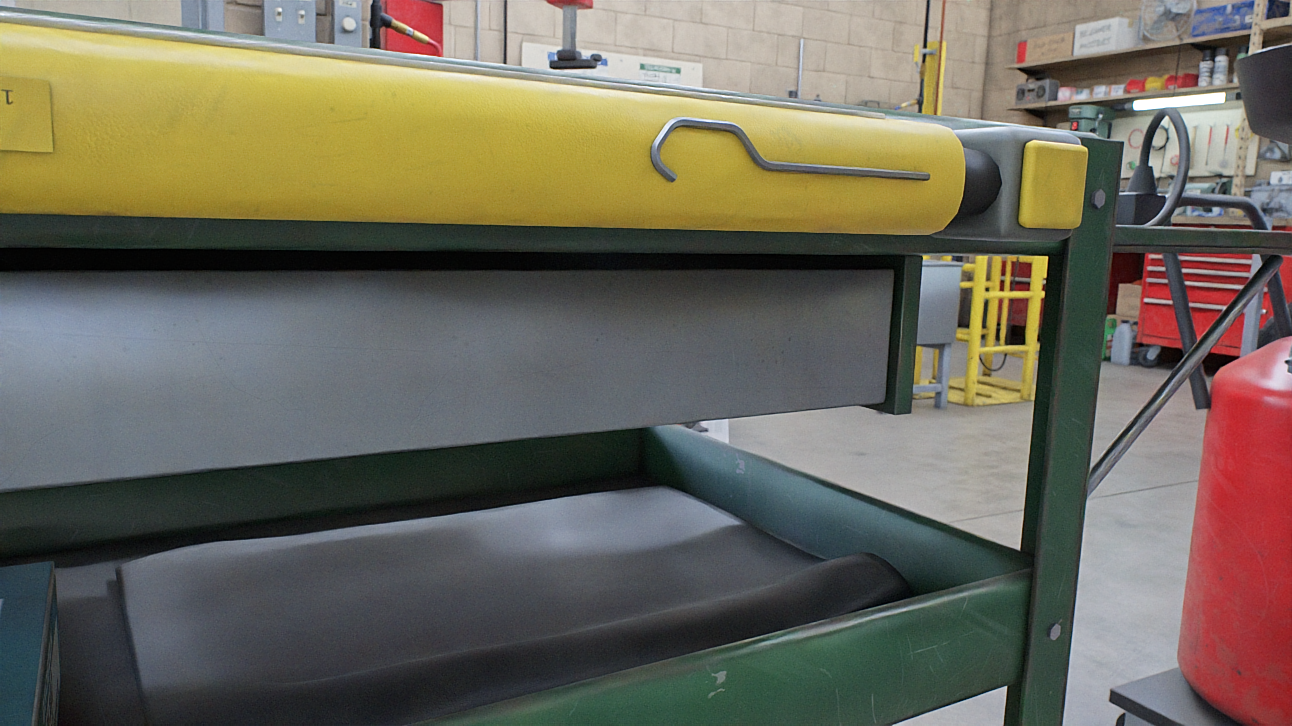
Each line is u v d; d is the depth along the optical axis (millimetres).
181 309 301
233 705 428
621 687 395
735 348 417
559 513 753
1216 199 1525
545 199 288
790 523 736
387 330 336
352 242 313
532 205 288
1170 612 2059
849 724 469
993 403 4383
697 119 309
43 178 222
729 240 390
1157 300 5585
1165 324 5570
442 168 268
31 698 359
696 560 674
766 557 671
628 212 307
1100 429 3920
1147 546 2485
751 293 417
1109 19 6120
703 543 702
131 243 281
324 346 326
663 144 304
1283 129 1289
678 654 516
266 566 628
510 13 5554
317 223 305
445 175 269
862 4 6727
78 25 230
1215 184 5854
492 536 701
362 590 605
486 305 354
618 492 815
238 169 242
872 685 473
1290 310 2813
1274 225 5023
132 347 295
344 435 334
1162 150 6118
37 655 392
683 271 397
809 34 6553
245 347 313
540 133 282
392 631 548
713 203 320
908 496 2868
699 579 641
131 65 227
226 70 238
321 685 447
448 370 350
